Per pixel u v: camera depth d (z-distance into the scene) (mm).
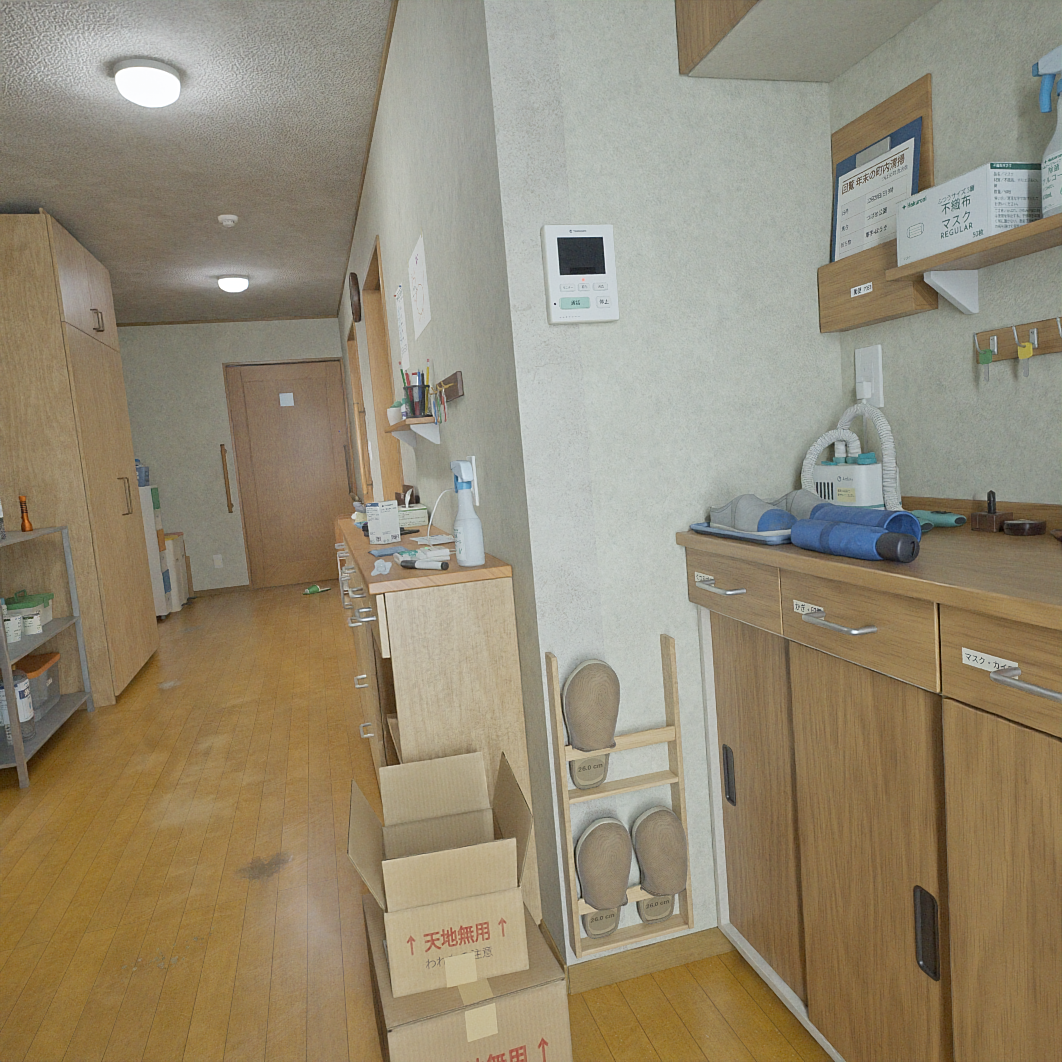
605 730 1467
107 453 4258
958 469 1388
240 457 7139
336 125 3141
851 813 1190
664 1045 1446
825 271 1589
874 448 1588
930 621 963
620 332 1524
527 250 1463
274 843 2346
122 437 4645
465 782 1581
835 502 1496
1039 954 861
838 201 1580
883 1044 1176
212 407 7001
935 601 927
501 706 1697
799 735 1302
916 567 1018
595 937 1586
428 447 2660
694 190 1541
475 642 1671
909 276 1314
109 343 4588
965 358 1347
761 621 1339
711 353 1578
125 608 4266
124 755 3201
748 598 1371
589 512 1535
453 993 1255
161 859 2308
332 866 2185
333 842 2321
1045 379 1206
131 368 6806
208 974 1762
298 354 7158
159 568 6109
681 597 1601
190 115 2943
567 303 1460
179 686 4169
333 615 5726
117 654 4003
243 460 7147
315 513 7355
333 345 7232
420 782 1569
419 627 1637
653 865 1524
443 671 1657
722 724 1595
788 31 1371
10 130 2940
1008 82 1212
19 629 3301
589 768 1552
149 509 6057
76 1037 1597
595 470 1532
